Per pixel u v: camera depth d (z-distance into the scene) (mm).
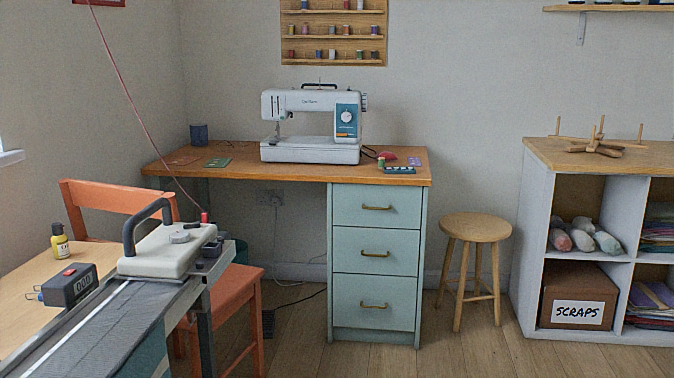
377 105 2387
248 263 2697
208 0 2338
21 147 1411
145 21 2064
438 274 2587
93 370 737
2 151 1345
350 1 2251
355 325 2116
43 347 790
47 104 1509
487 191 2445
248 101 2455
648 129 2274
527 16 2198
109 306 907
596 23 2173
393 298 2059
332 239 2039
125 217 1975
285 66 2385
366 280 2050
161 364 880
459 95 2330
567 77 2251
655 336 2144
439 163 2433
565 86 2263
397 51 2306
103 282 970
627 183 2106
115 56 1859
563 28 2195
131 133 1994
